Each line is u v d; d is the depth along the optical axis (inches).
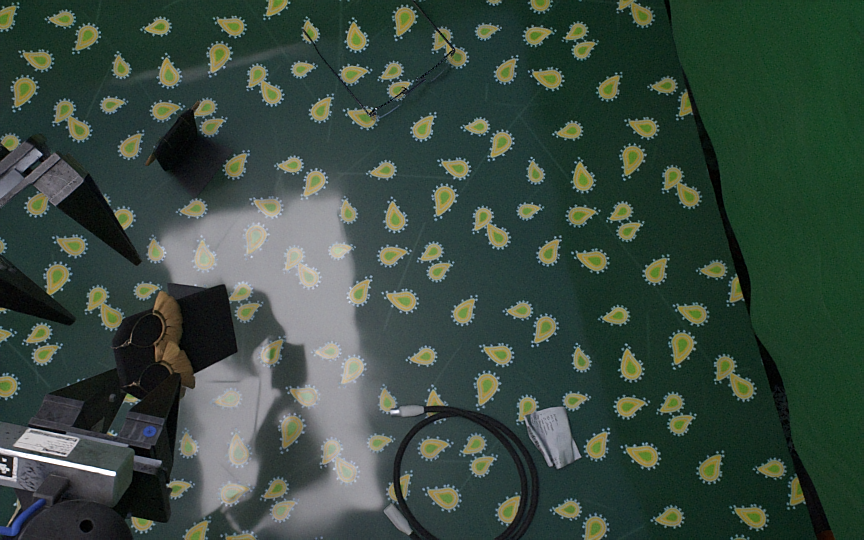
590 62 42.78
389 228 41.52
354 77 42.72
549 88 42.58
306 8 43.28
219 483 39.69
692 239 41.37
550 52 42.87
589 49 42.88
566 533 39.28
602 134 42.20
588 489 39.57
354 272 41.19
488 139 42.20
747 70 36.76
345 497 39.56
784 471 39.69
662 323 40.75
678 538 39.24
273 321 40.84
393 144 42.18
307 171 41.98
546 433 39.53
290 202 41.74
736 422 40.03
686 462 39.75
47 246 41.45
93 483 20.02
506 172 41.93
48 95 42.60
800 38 32.47
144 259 41.33
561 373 40.40
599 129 42.24
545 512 39.42
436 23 43.13
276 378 40.42
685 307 40.86
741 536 39.25
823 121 31.78
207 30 43.11
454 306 40.91
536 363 40.47
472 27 43.09
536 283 41.07
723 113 39.97
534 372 40.41
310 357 40.57
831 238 33.20
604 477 39.66
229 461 39.84
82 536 19.12
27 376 40.50
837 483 37.30
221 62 42.86
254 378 40.42
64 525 19.04
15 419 40.20
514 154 42.07
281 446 39.93
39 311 24.90
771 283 38.67
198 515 39.48
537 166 41.97
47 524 18.89
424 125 42.32
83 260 41.34
